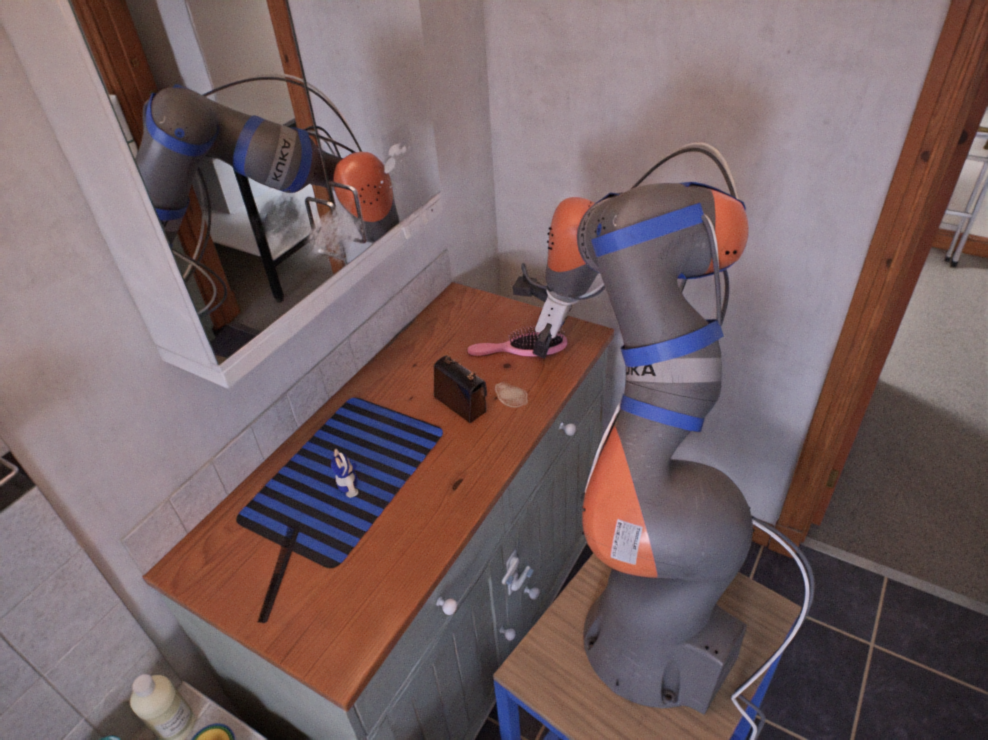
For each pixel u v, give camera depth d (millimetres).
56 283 971
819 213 1527
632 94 1583
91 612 1174
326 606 1186
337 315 1518
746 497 2148
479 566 1419
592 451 1898
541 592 1907
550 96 1690
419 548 1260
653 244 971
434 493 1351
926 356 2806
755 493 2119
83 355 1038
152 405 1171
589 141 1707
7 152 870
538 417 1484
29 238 923
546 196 1868
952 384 2682
